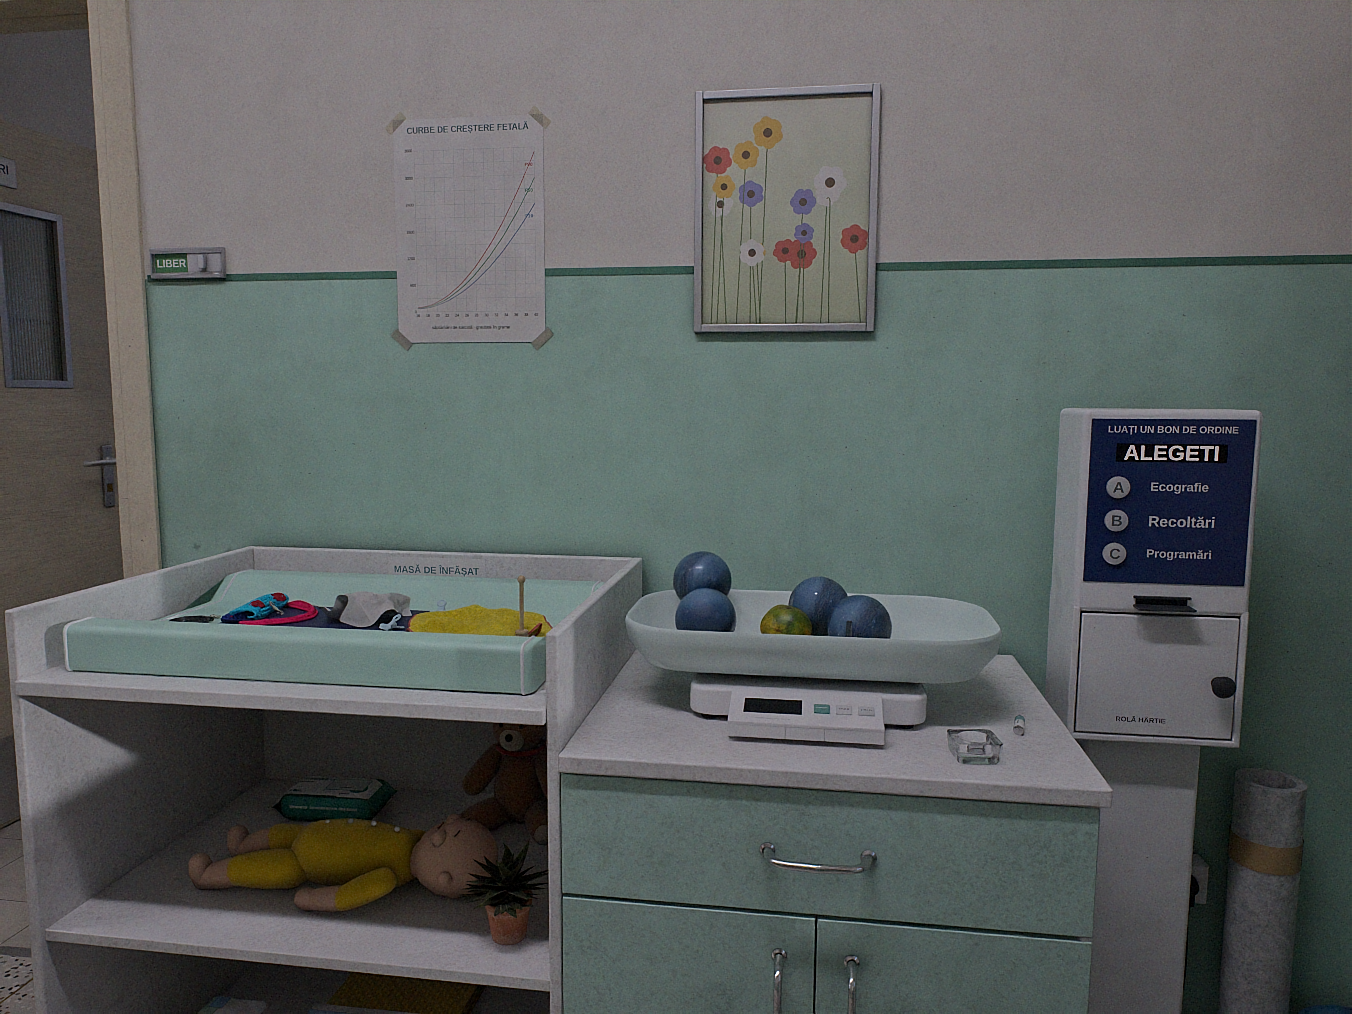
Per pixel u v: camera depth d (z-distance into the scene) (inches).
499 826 70.35
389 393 75.10
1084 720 60.93
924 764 48.70
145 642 55.01
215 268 75.80
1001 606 69.80
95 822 60.83
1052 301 66.88
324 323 75.26
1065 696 61.74
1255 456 57.65
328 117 73.34
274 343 76.10
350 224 74.01
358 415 75.70
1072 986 47.36
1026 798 46.33
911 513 70.02
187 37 74.33
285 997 74.08
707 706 55.01
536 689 52.73
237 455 77.70
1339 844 68.08
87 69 130.89
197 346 77.14
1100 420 58.68
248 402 77.02
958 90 66.25
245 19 73.46
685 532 72.74
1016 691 60.83
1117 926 63.71
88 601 59.84
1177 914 63.02
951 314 68.01
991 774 47.44
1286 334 64.84
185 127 75.20
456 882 58.75
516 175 71.57
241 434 77.43
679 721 55.00
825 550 71.30
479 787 69.59
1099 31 64.47
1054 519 68.53
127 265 76.79
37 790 56.22
